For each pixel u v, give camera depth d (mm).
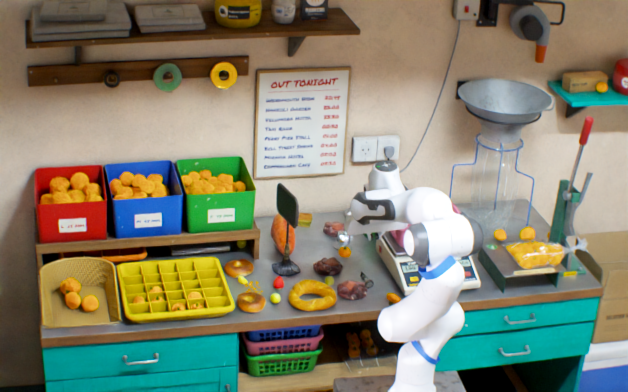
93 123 3860
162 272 3767
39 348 4213
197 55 3841
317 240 4043
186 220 3816
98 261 3658
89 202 3661
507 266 3778
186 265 3784
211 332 3525
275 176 4110
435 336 3232
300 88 3976
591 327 3921
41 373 4266
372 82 4049
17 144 3823
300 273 3829
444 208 3056
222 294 3646
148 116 3899
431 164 4263
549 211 4498
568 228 3874
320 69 3961
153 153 3967
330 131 4081
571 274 3899
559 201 3910
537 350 3905
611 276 4084
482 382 4339
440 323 3215
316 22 3718
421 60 4055
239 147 4038
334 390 3544
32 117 3793
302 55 3936
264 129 4014
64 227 3684
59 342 3409
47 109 3794
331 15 3796
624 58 4181
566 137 4357
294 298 3630
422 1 3951
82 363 3476
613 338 4241
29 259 4034
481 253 3937
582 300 3853
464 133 4237
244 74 3896
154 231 3775
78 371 3486
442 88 4088
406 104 4122
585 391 4284
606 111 4349
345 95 4030
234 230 3848
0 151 3819
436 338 3237
